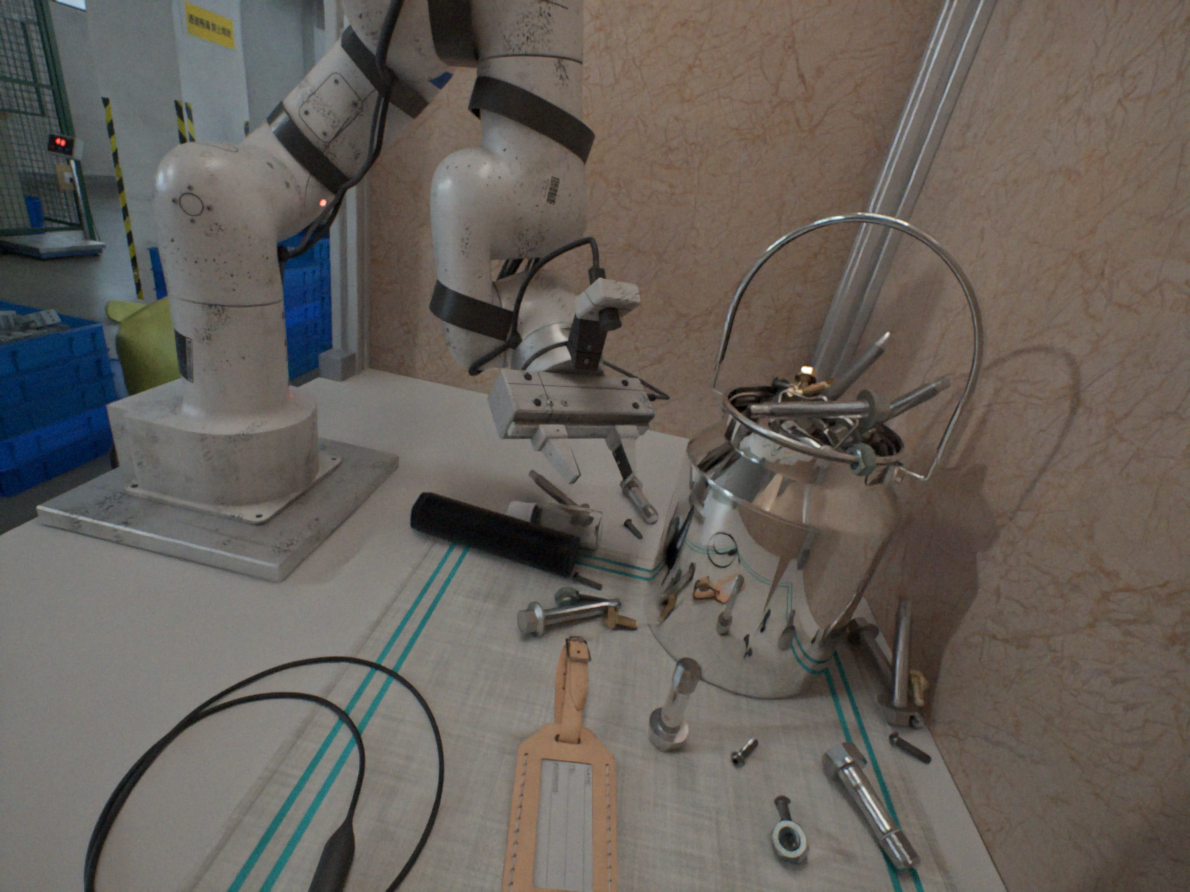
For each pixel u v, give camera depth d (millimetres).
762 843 315
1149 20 357
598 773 331
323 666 370
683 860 300
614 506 624
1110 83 378
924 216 609
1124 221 341
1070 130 407
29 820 265
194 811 281
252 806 286
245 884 257
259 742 317
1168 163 319
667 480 705
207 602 401
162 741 303
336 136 484
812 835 324
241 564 426
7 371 1598
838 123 651
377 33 358
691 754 358
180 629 376
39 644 348
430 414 758
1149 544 281
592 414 427
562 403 415
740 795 339
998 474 401
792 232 363
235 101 3260
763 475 361
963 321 489
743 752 358
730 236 718
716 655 402
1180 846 238
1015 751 333
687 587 406
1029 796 317
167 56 2851
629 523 585
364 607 423
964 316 489
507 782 321
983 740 359
